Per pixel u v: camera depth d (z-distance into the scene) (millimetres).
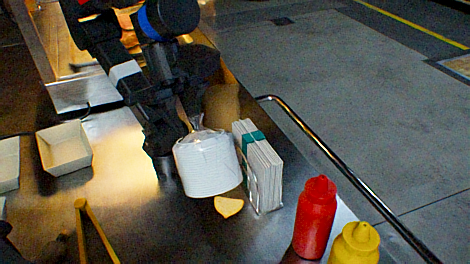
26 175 751
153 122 654
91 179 736
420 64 2993
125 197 694
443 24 3675
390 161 2058
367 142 2199
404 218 1734
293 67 3011
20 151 815
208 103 723
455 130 2271
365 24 3732
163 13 434
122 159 784
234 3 4388
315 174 731
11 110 953
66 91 882
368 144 2184
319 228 518
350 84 2762
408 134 2251
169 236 619
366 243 426
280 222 637
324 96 2634
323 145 879
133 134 855
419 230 1676
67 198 696
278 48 3319
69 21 668
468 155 2081
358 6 4182
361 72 2910
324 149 871
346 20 3837
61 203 686
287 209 660
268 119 889
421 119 2375
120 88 674
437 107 2481
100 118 912
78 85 884
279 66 3032
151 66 515
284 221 638
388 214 706
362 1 4318
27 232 634
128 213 662
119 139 841
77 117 918
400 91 2661
